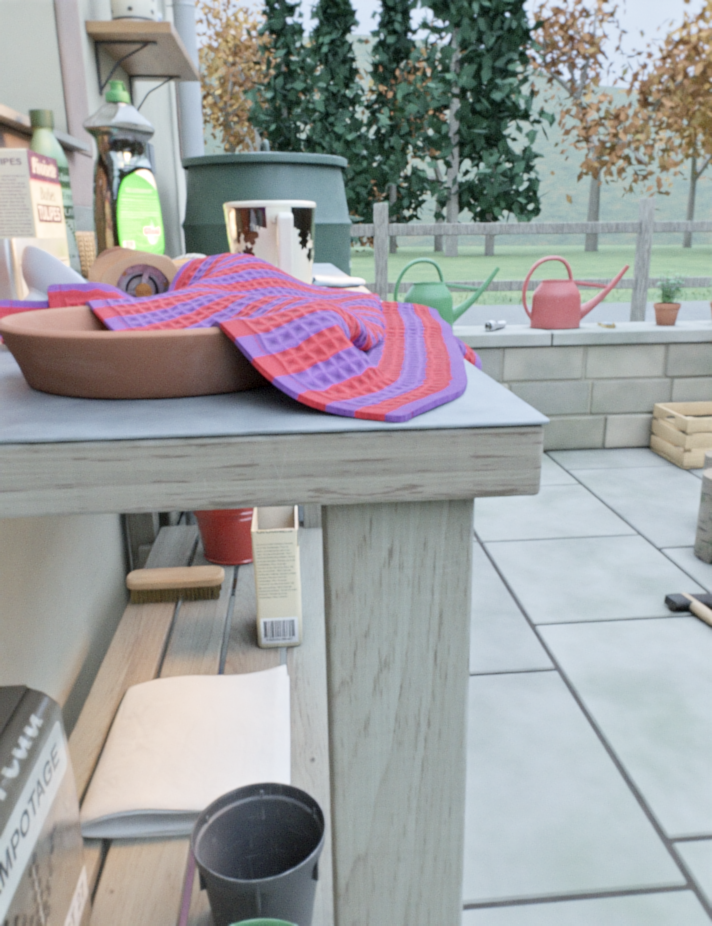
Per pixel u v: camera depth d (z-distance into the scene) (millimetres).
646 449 3428
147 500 275
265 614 1287
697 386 3385
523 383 3316
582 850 1216
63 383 323
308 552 1699
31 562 1189
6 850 583
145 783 932
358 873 355
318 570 1608
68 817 726
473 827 1266
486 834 1250
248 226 650
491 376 3288
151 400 321
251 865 818
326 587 326
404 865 356
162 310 426
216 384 325
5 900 576
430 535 311
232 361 323
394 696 330
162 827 906
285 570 1268
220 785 942
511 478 286
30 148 1082
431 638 324
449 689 332
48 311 397
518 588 2109
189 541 1769
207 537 1625
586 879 1161
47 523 1271
